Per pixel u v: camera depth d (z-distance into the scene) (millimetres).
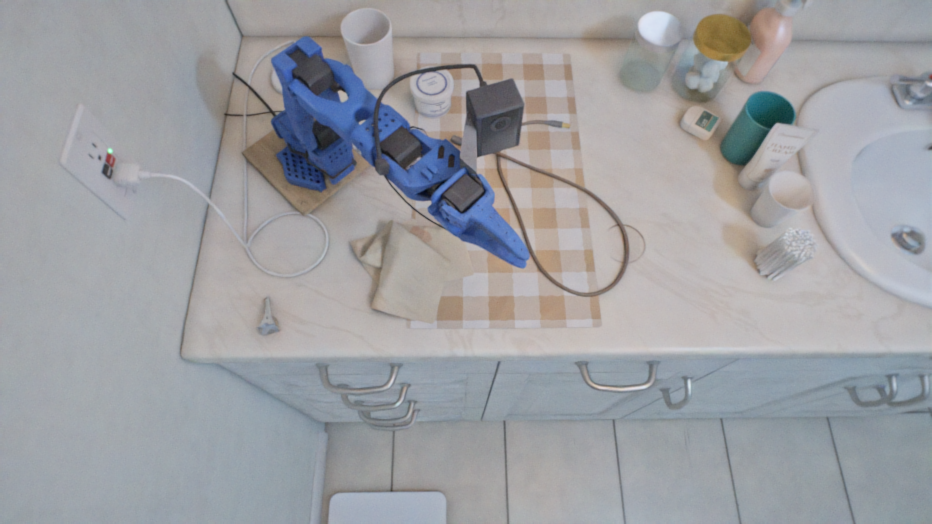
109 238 568
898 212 964
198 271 751
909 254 932
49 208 484
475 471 1465
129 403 602
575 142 847
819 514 1440
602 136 853
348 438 1491
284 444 1149
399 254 731
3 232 434
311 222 784
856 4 870
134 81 613
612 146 846
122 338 590
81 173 517
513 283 753
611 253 775
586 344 722
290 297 739
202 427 776
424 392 1039
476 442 1494
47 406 480
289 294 741
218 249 764
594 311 739
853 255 766
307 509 1324
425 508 1403
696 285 758
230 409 874
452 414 1341
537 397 1115
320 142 680
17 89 448
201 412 774
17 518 446
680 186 821
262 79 883
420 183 506
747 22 901
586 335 727
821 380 996
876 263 760
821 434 1521
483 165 827
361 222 786
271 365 820
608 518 1426
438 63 903
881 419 1540
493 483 1454
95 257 546
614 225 792
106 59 564
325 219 786
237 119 852
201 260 757
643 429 1517
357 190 806
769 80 905
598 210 801
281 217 786
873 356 753
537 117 864
